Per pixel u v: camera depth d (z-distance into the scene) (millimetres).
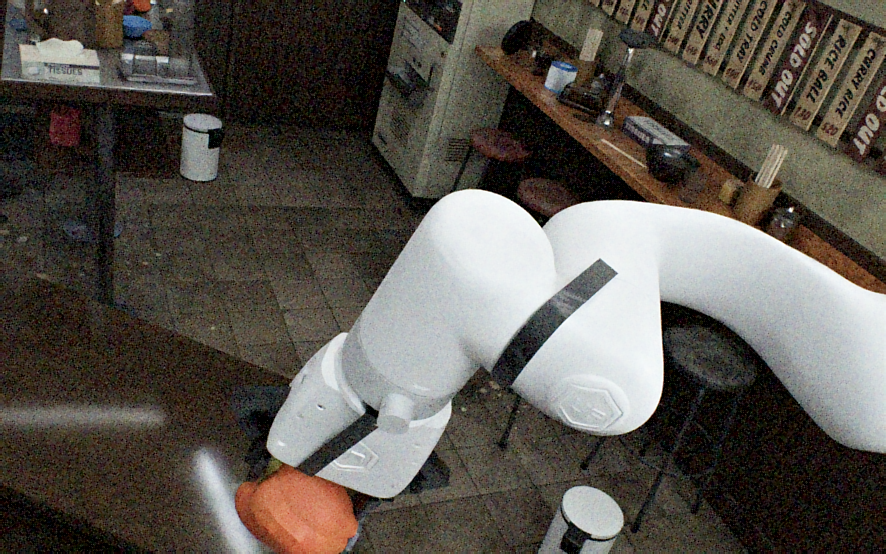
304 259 3353
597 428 408
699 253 467
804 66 2263
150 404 1843
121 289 2894
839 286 415
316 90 4444
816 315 424
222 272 3132
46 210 3211
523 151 3334
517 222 411
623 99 2997
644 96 2902
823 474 2273
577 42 3275
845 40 2152
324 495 578
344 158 4295
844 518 2215
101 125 2334
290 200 3758
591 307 398
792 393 459
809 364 432
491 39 3538
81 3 2126
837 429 418
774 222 2268
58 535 1820
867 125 2095
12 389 1784
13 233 3028
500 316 390
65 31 2148
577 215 459
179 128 4133
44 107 2597
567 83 3012
